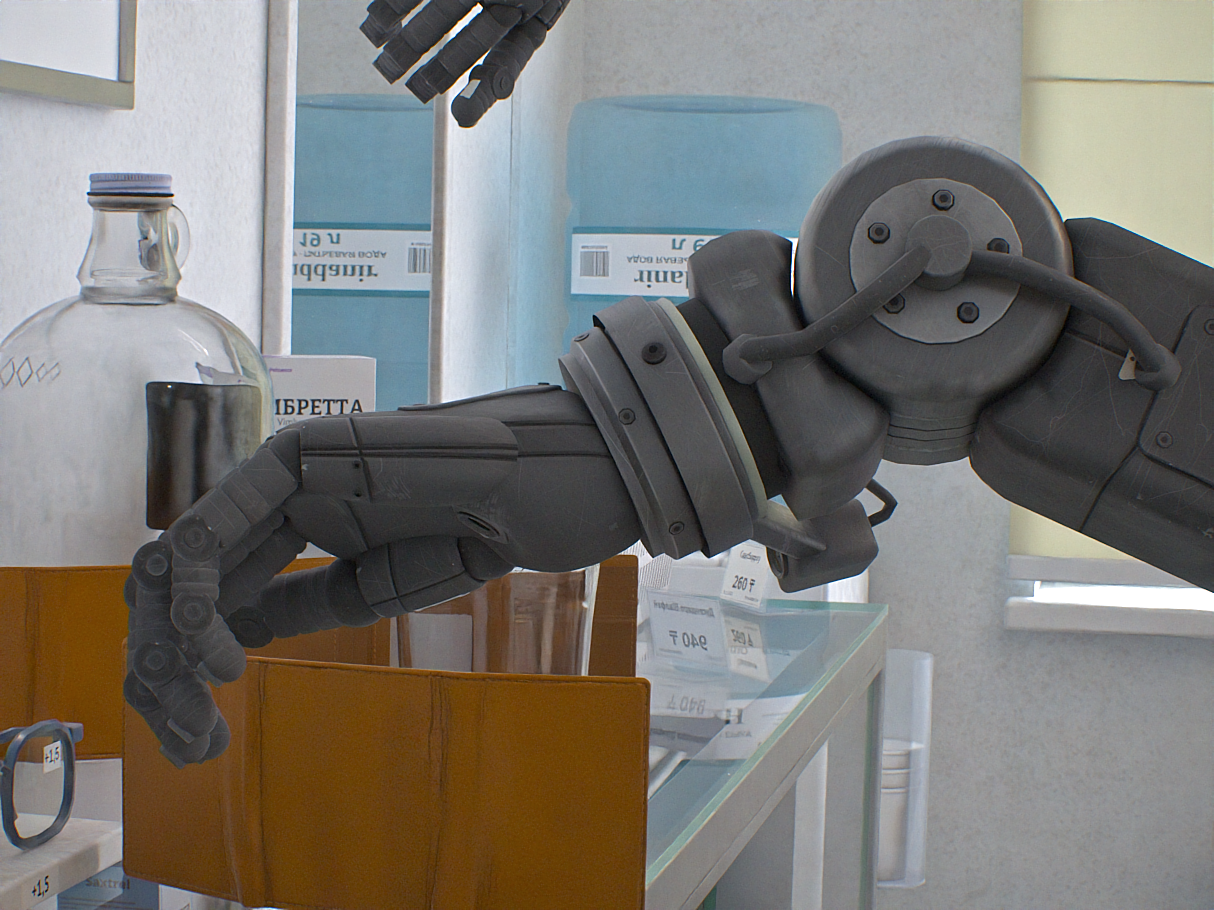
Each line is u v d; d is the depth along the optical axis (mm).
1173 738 2735
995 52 2727
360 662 1153
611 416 618
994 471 642
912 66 2748
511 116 2532
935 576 2781
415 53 1092
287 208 1854
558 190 2739
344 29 1985
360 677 829
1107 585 2878
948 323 611
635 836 820
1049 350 619
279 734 839
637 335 622
